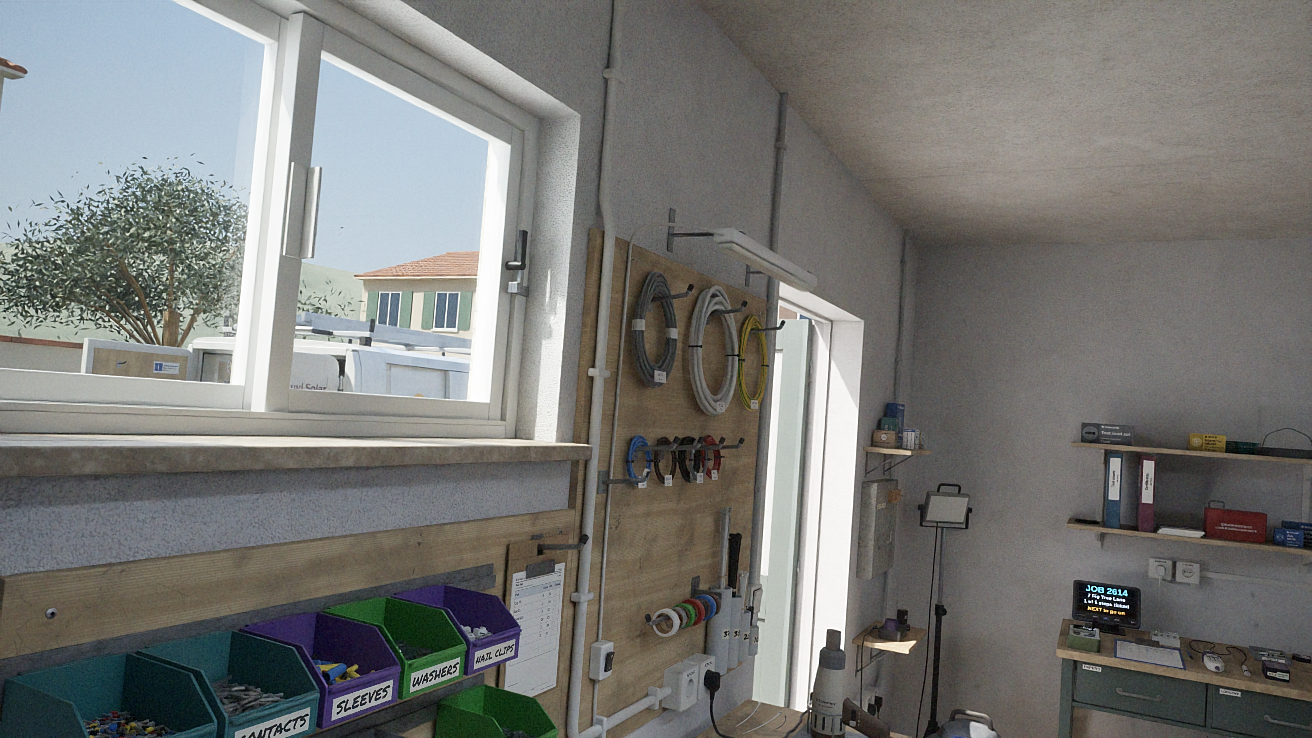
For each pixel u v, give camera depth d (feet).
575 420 5.112
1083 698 10.680
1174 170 9.363
